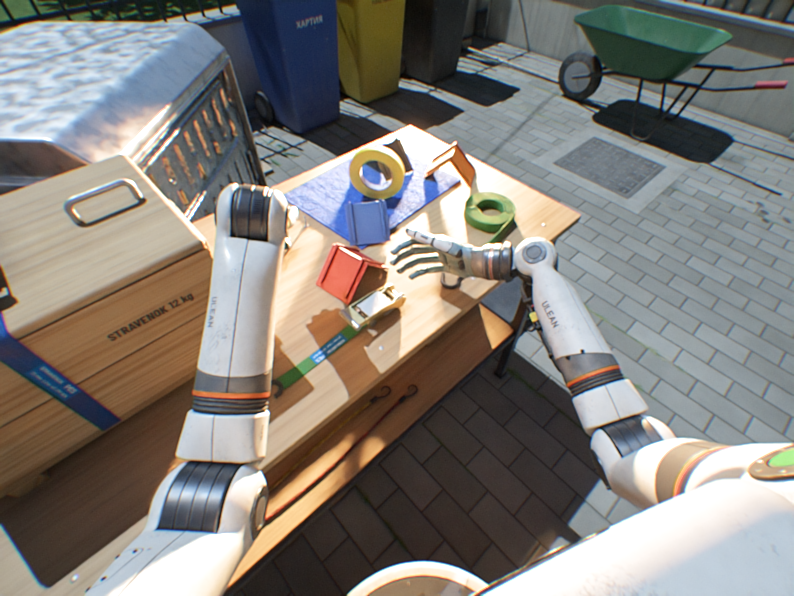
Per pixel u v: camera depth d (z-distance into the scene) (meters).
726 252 1.988
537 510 1.225
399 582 0.892
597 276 1.873
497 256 0.645
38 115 0.818
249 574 0.879
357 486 1.267
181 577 0.284
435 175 1.050
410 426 1.102
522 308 1.210
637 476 0.384
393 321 0.743
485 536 1.179
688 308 1.751
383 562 1.135
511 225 0.922
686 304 1.765
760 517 0.119
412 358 1.227
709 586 0.107
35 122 0.798
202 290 0.557
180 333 0.573
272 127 2.783
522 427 1.396
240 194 0.427
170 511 0.347
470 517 1.212
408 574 0.901
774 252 1.991
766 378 1.527
